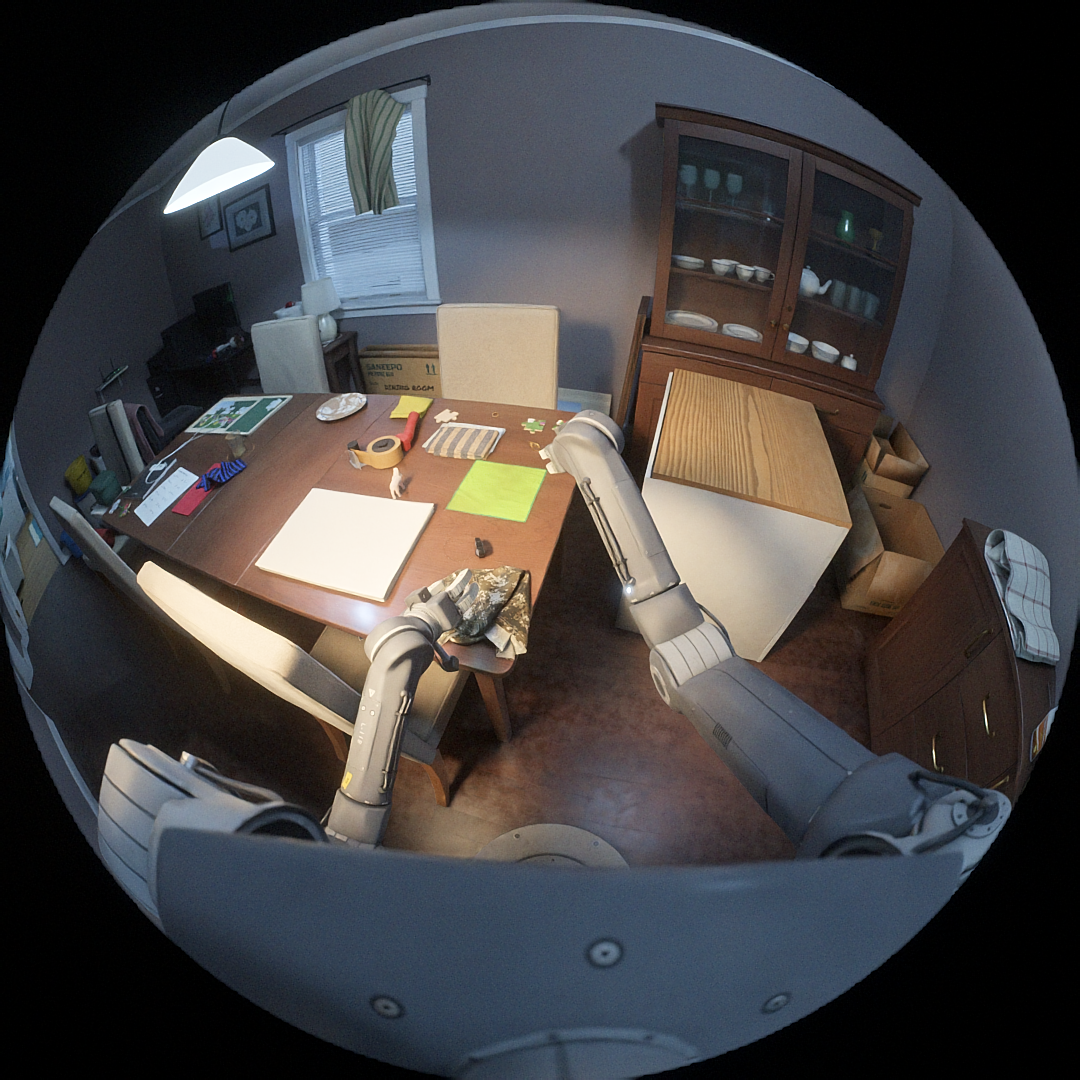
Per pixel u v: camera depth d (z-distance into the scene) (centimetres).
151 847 9.5
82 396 185.6
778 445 126.4
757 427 133.6
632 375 190.2
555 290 208.1
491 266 205.3
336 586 90.0
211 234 199.5
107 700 130.4
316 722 142.1
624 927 7.7
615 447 60.1
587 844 111.4
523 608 86.3
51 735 87.2
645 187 154.3
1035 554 65.3
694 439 126.9
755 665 157.4
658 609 53.8
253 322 261.1
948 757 74.6
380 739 53.4
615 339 220.4
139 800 11.5
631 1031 5.1
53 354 126.2
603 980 6.6
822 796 22.4
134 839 9.7
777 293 146.1
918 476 161.9
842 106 67.8
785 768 27.4
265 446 136.1
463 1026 5.4
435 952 7.2
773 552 118.9
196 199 68.4
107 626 161.8
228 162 53.8
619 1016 5.6
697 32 61.6
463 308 138.7
